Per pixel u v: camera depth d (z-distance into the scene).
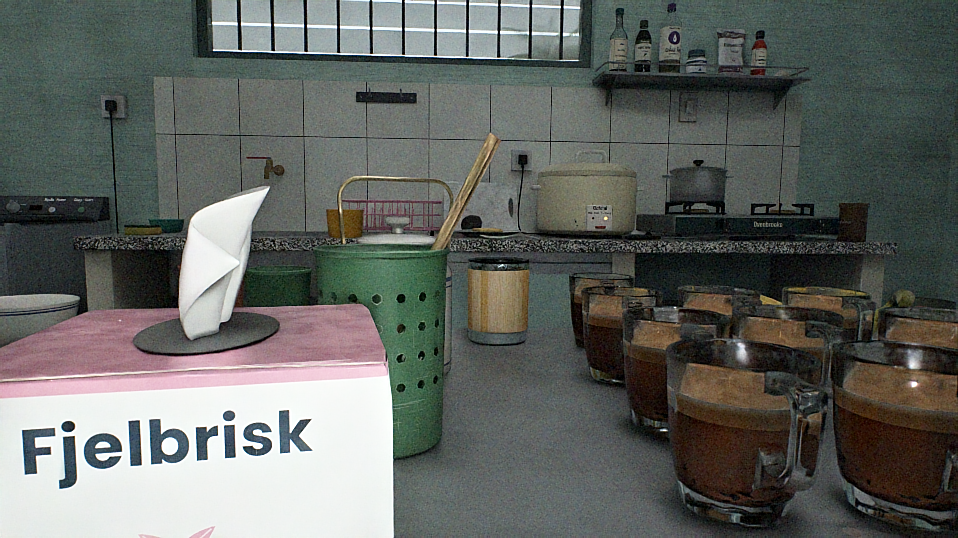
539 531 0.314
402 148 2.429
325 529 0.166
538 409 0.508
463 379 0.597
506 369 0.637
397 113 2.412
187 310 0.171
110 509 0.151
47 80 2.319
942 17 2.543
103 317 0.229
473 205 2.425
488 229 2.074
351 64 2.393
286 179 2.409
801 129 2.552
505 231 2.193
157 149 2.362
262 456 0.159
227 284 0.199
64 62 2.317
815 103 2.544
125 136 2.361
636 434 0.453
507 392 0.555
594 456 0.411
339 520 0.167
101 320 0.222
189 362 0.164
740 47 2.379
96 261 1.864
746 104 2.509
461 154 2.448
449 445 0.428
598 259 1.981
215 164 2.384
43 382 0.146
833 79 2.538
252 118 2.375
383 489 0.169
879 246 1.998
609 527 0.318
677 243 1.948
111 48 2.323
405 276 0.387
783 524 0.323
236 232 0.196
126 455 0.151
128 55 2.330
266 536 0.162
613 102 2.469
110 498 0.151
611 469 0.390
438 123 2.428
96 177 2.370
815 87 2.536
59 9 2.295
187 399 0.154
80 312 2.112
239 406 0.157
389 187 2.441
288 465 0.161
